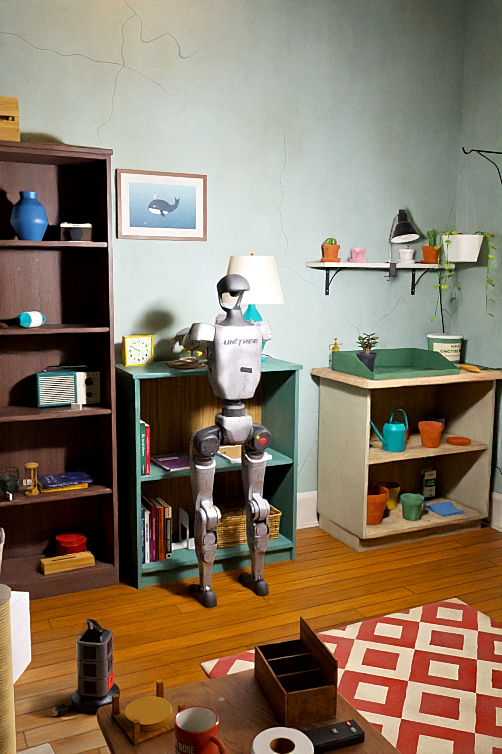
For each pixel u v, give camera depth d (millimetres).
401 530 3486
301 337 3632
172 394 3331
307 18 3411
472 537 3650
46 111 2965
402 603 2913
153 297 3270
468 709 2198
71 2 2950
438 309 3985
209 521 2822
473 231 3837
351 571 3221
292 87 3425
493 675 2386
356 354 3486
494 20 3622
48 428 3104
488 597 2973
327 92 3509
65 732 2080
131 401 2949
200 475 2831
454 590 3036
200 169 3284
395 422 3595
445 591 3026
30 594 2904
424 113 3769
